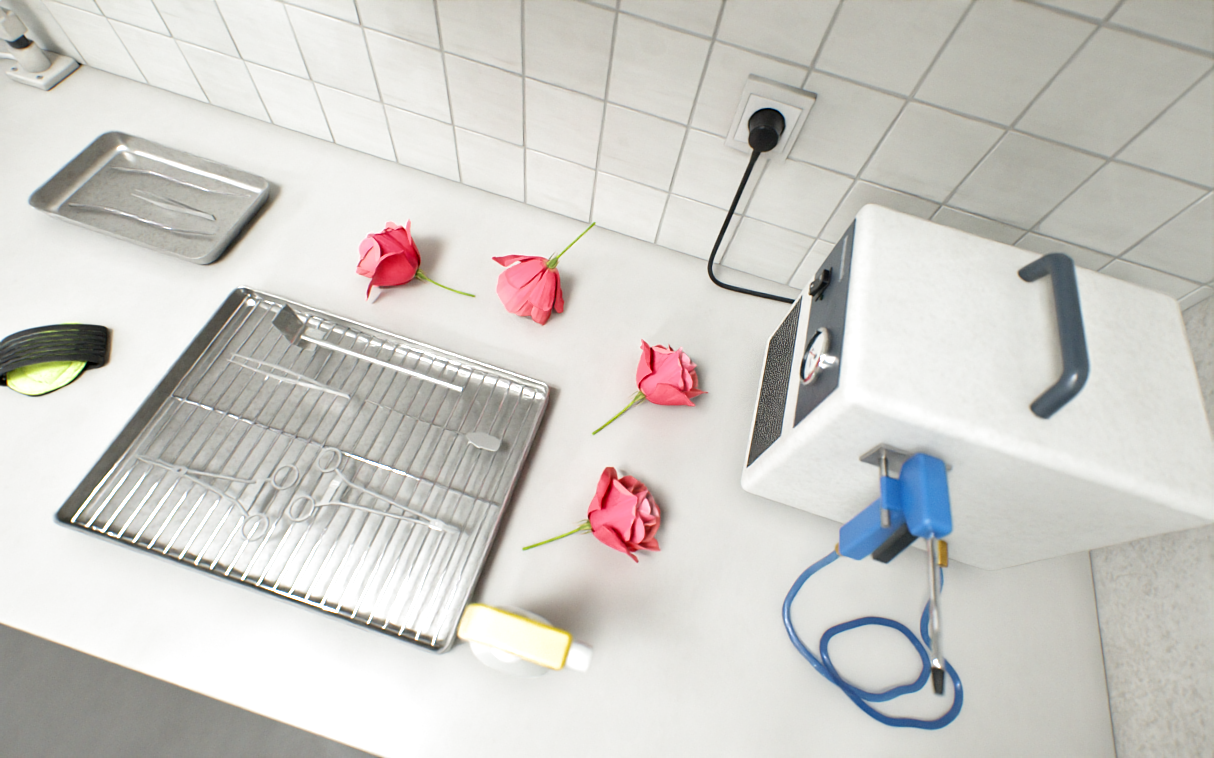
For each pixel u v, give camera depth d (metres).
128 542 0.546
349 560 0.564
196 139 0.801
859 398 0.415
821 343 0.494
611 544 0.563
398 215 0.781
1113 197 0.564
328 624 0.538
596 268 0.779
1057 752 0.563
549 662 0.349
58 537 0.545
